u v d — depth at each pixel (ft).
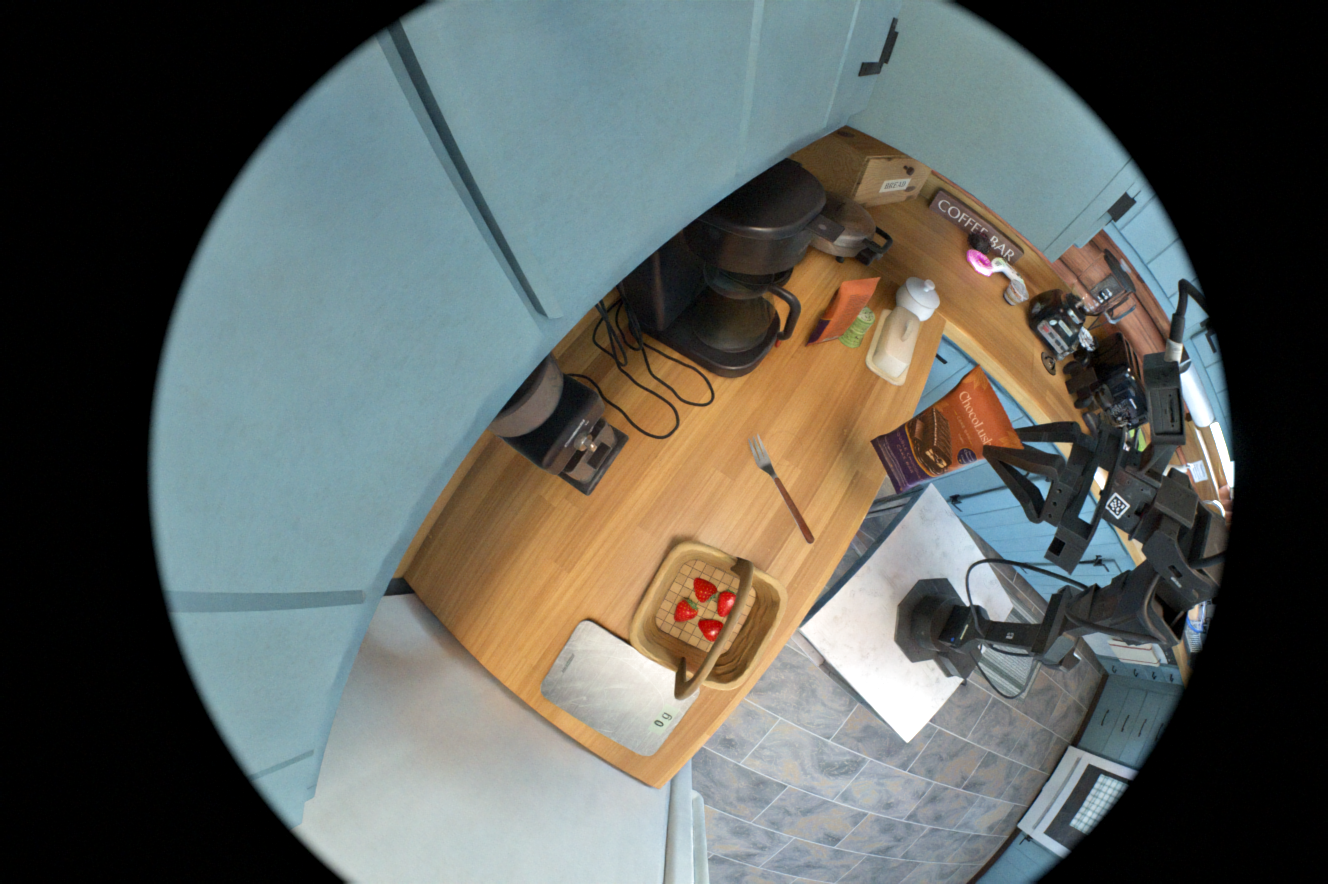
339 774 0.417
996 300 2.250
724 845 3.478
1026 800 3.083
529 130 0.175
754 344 1.869
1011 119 0.373
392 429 0.259
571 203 0.277
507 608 1.662
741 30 0.192
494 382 0.363
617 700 1.510
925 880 2.771
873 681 2.035
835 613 2.162
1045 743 3.497
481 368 0.330
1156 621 0.239
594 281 0.402
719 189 0.579
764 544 1.761
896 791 3.638
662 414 1.917
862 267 2.225
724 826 3.598
